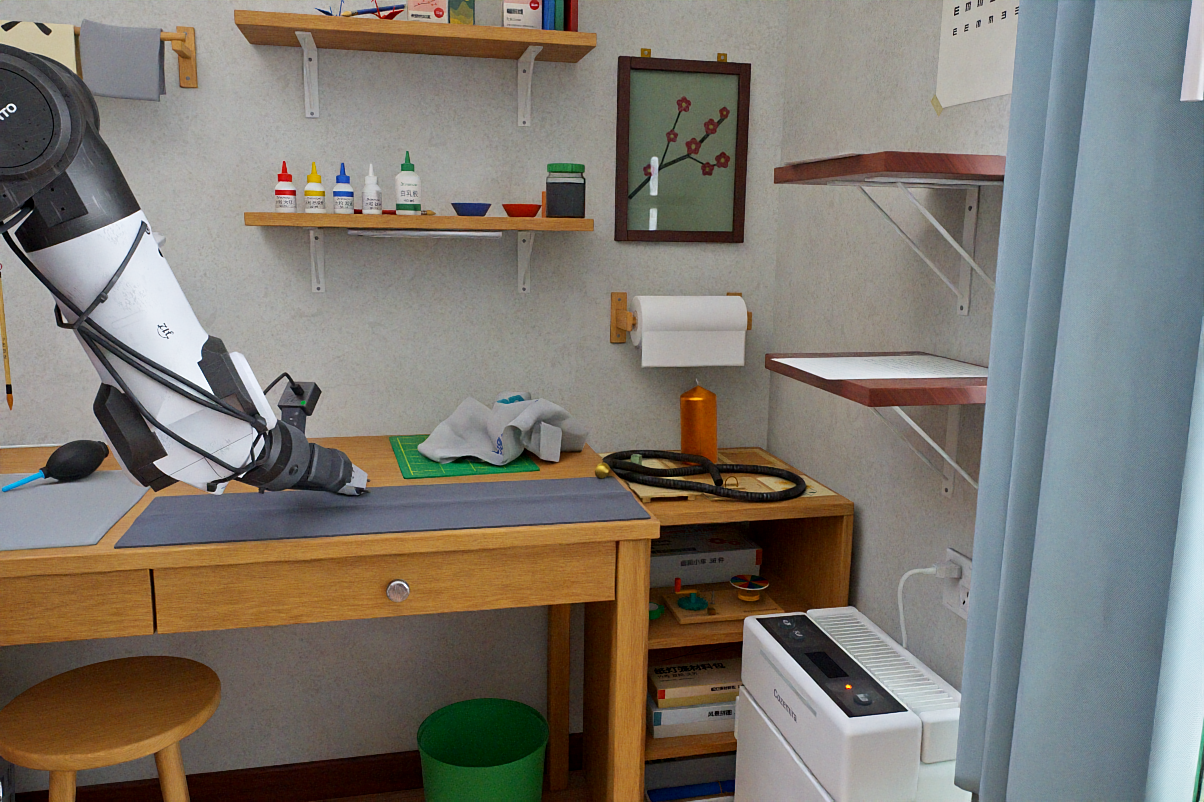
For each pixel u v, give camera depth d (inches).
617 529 49.16
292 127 64.68
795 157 70.43
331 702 72.54
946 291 51.82
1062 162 34.50
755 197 73.14
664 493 60.01
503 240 69.31
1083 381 33.71
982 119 48.35
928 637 54.37
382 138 66.14
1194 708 34.19
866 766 43.95
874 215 59.25
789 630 53.83
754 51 71.09
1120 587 34.87
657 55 69.49
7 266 62.21
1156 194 32.38
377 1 64.50
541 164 68.96
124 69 58.42
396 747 74.40
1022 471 36.68
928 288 53.53
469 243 68.79
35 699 53.99
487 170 68.16
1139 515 34.34
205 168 63.89
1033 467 36.62
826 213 65.69
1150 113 31.93
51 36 57.55
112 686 55.65
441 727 66.65
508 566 49.02
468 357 70.24
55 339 63.64
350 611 47.52
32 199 26.98
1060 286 35.32
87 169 27.22
